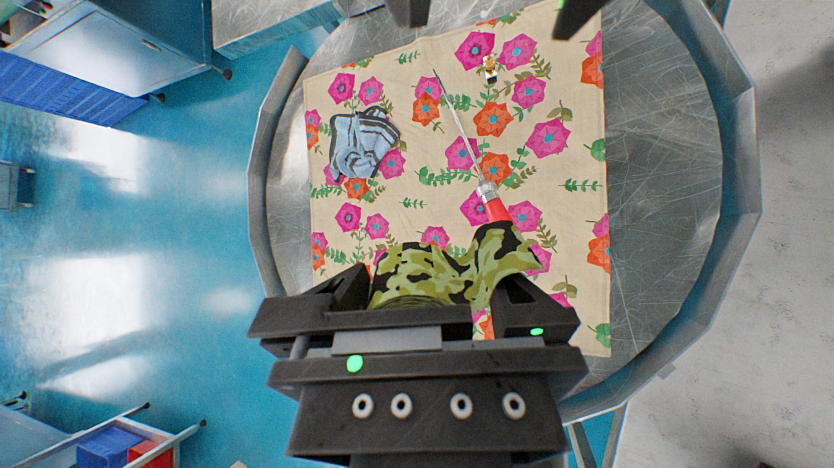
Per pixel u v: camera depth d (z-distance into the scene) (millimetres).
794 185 368
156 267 2044
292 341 106
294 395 98
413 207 480
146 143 2082
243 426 1719
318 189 555
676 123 350
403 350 91
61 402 2582
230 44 641
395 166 492
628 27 368
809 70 363
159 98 1982
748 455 386
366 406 79
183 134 1922
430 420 77
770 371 377
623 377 369
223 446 1786
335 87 538
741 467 389
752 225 299
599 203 380
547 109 403
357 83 520
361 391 84
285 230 588
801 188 366
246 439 1710
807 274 365
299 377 86
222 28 644
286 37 625
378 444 74
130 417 2172
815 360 363
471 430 74
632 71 366
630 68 367
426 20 85
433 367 83
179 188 1942
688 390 409
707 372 401
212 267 1819
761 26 379
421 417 77
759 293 381
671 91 352
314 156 558
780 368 374
